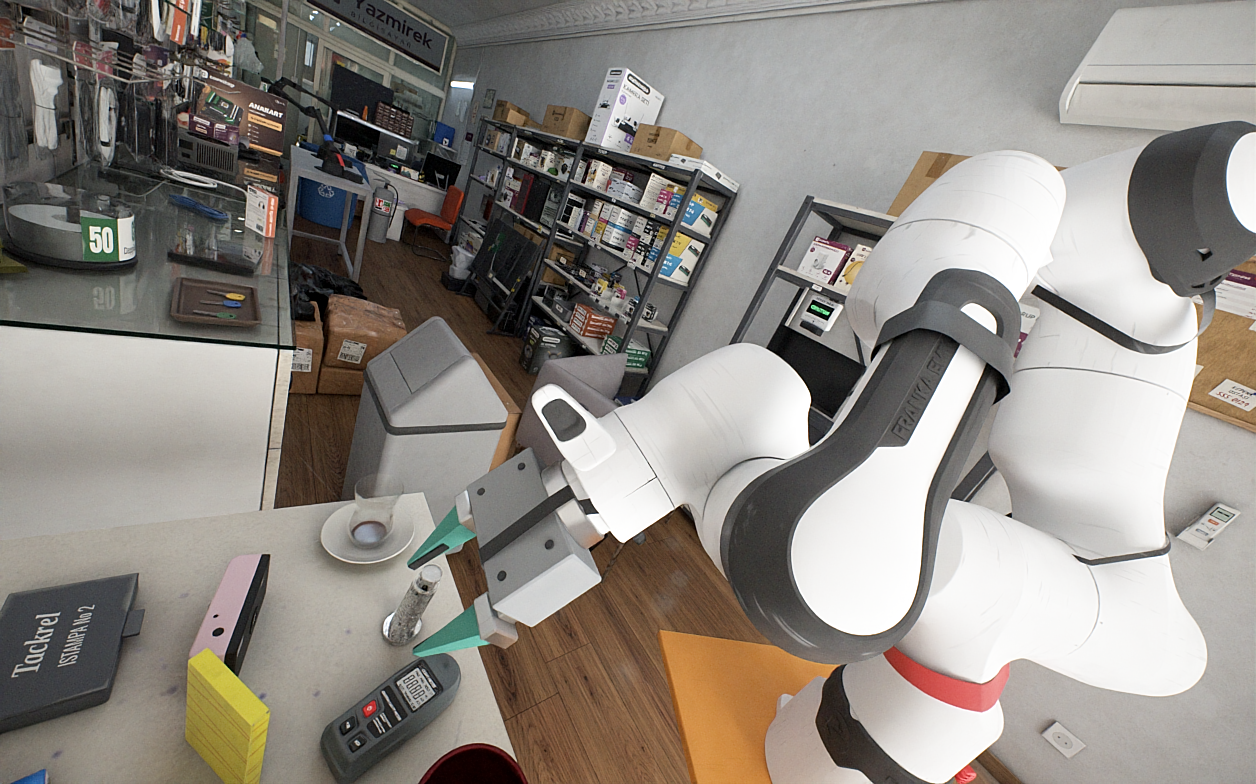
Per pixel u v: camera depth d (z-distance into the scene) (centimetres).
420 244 579.4
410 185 581.5
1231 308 132.8
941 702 36.5
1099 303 35.6
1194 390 137.0
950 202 31.8
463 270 448.2
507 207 437.2
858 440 21.5
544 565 26.4
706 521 28.9
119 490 65.9
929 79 198.7
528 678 132.1
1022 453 37.2
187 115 185.3
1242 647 127.9
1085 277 35.1
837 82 231.0
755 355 30.3
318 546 50.2
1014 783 161.6
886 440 21.4
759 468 25.9
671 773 124.0
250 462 74.7
